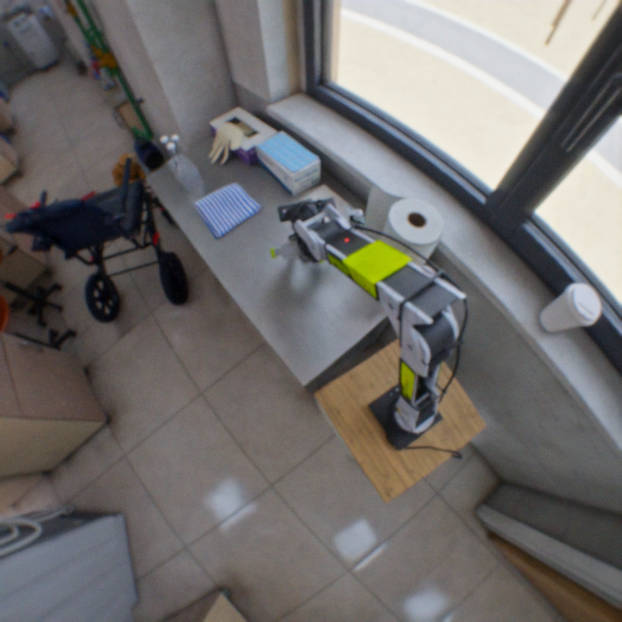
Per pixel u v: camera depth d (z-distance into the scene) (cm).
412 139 70.0
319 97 81.2
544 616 100.5
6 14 220.1
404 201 54.5
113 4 56.4
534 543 78.6
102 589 90.0
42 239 96.7
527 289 60.9
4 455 83.3
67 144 224.5
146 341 156.0
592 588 53.8
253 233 78.5
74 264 174.5
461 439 67.8
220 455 136.5
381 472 65.7
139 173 194.7
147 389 147.0
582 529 68.0
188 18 62.4
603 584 48.5
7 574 55.8
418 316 32.1
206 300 163.9
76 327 158.8
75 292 167.1
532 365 65.5
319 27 61.3
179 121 90.4
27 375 94.0
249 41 66.6
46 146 227.3
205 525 124.0
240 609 108.9
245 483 132.0
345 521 125.7
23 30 238.4
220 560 117.9
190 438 139.0
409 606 108.8
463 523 122.9
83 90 264.2
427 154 68.1
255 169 86.8
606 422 49.9
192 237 78.5
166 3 55.3
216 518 125.5
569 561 61.5
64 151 220.7
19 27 232.6
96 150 216.4
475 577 112.2
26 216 74.6
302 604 110.5
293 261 75.5
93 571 89.8
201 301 163.7
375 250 41.9
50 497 123.3
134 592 107.8
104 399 144.4
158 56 66.6
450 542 119.8
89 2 70.9
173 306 162.9
